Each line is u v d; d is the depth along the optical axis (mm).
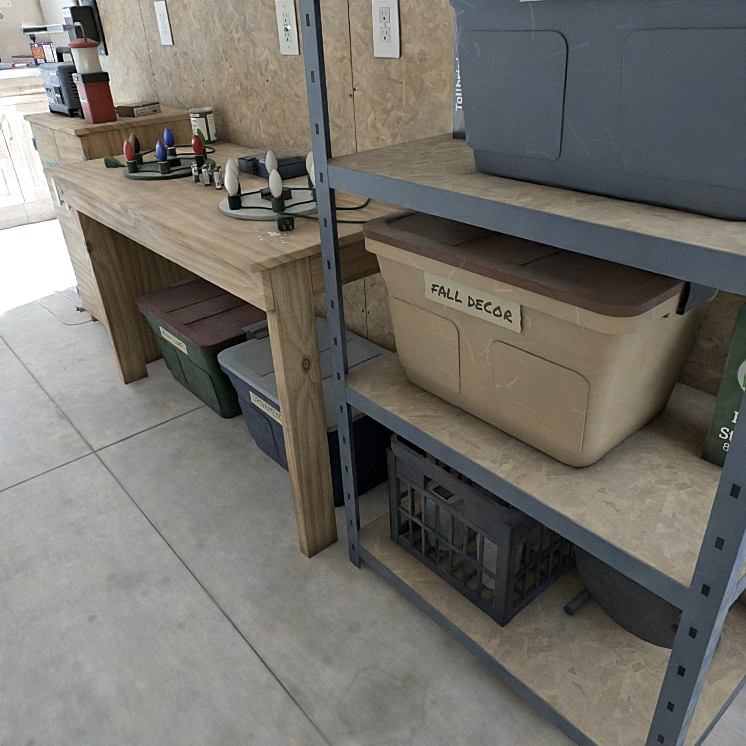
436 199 879
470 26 824
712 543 736
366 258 1312
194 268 1387
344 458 1358
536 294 868
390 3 1412
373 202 1426
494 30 800
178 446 1961
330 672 1270
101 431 2052
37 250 3723
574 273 879
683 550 843
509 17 776
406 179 923
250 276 1196
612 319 795
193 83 2226
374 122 1596
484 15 801
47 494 1790
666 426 1084
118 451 1953
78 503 1751
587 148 777
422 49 1397
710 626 780
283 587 1462
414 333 1149
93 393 2264
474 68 846
